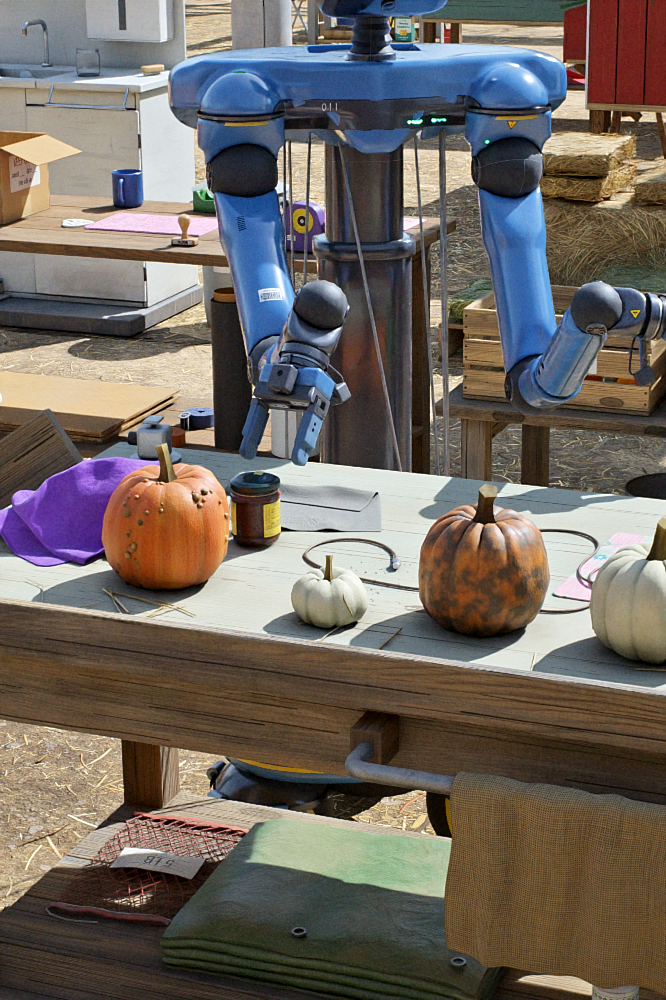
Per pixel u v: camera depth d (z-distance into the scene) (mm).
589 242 7272
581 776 2432
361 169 3544
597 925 2321
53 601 2656
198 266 8687
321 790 3644
